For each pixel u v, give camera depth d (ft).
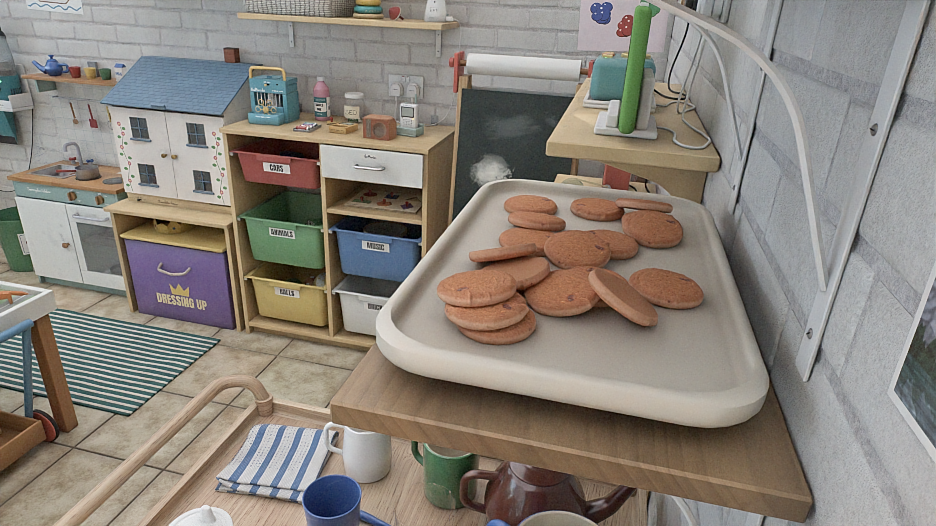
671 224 2.079
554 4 7.097
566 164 6.742
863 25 1.230
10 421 6.222
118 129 8.064
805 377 1.244
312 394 7.316
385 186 8.335
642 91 2.803
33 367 7.567
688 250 2.017
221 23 8.248
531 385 1.267
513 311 1.427
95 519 5.511
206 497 2.804
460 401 1.357
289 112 7.691
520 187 2.535
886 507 0.893
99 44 8.853
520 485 2.461
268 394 3.349
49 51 9.119
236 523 2.677
